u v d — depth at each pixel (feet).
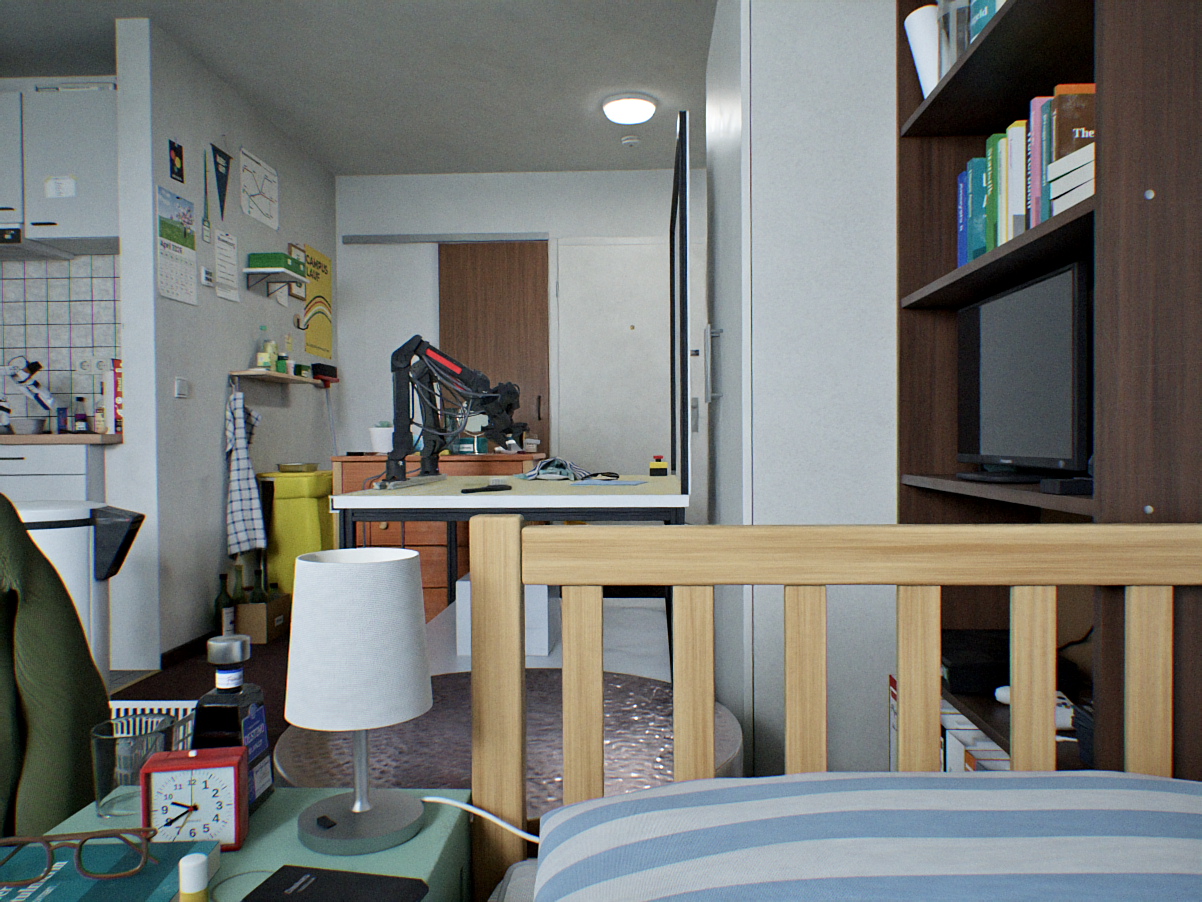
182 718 6.781
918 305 5.634
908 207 5.744
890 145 5.832
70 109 11.740
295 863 2.681
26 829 3.162
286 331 15.264
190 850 2.590
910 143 5.736
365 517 7.726
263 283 14.356
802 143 5.856
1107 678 3.225
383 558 3.086
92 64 12.427
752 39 5.858
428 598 12.290
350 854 2.725
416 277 17.705
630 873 2.204
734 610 6.533
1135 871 2.070
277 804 3.118
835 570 3.130
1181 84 3.176
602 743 3.205
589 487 8.815
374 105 14.022
